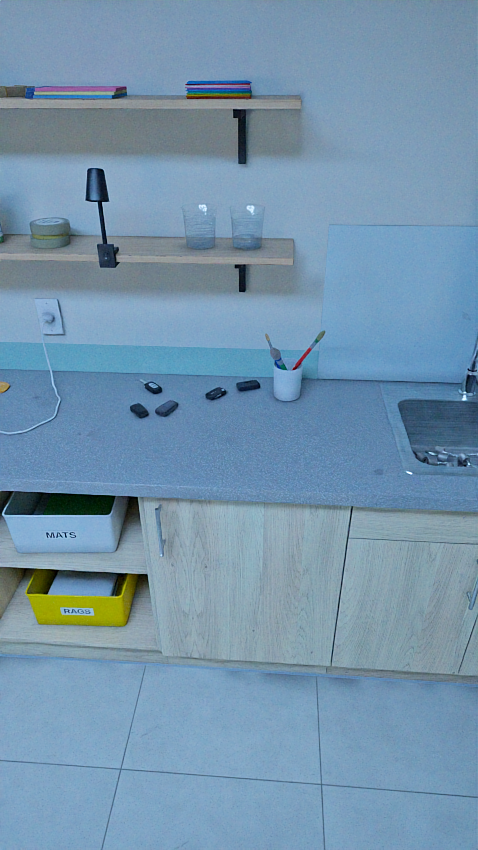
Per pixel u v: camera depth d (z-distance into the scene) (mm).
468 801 1621
